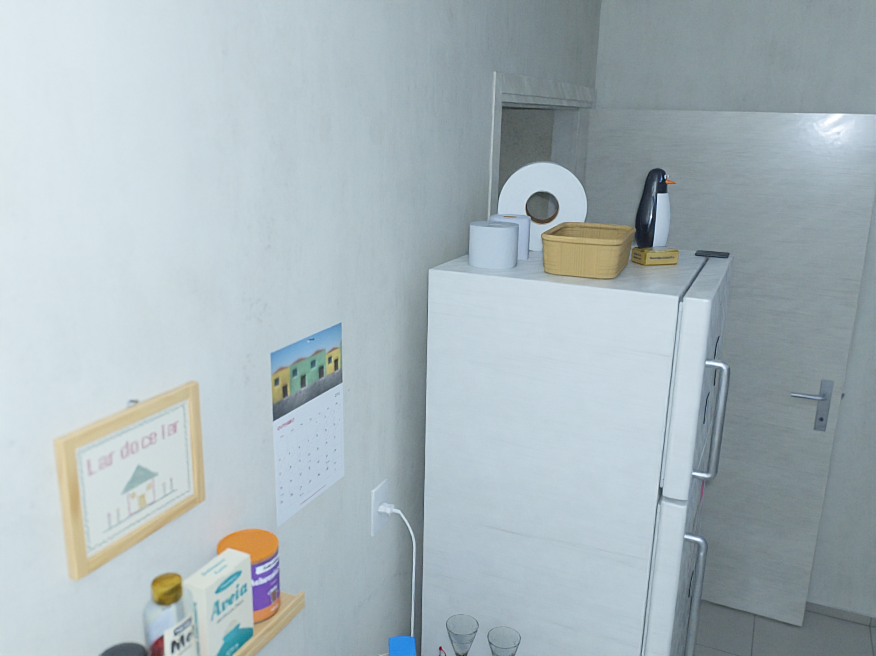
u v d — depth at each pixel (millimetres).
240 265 1260
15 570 941
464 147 2049
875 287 2992
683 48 3074
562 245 1694
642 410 1634
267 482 1411
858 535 3232
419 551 2126
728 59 3018
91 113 957
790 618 3280
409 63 1704
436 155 1895
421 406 2010
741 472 3231
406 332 1869
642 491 1676
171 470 1158
